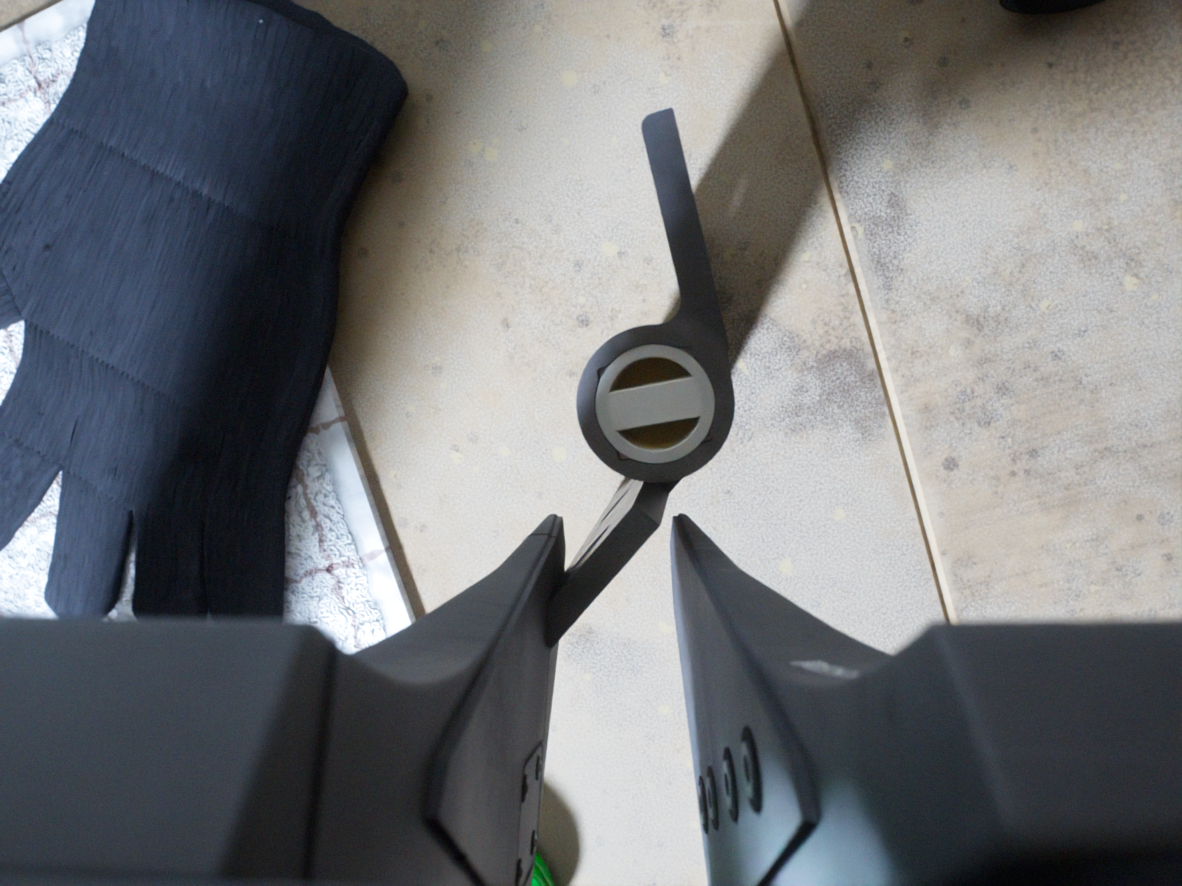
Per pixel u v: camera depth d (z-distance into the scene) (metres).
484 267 0.217
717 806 0.101
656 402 0.114
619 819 0.233
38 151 0.226
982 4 0.188
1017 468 0.201
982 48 0.189
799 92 0.198
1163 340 0.191
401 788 0.052
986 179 0.193
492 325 0.219
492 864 0.082
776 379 0.208
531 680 0.107
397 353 0.224
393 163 0.217
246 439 0.227
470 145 0.213
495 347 0.219
